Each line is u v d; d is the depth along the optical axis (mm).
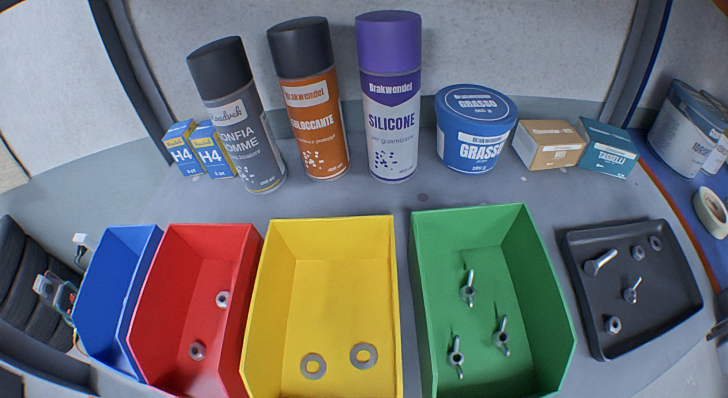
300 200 332
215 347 201
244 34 303
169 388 161
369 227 223
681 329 139
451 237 244
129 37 255
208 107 244
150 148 427
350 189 339
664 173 310
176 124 349
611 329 167
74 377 124
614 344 162
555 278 160
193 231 226
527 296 199
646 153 350
